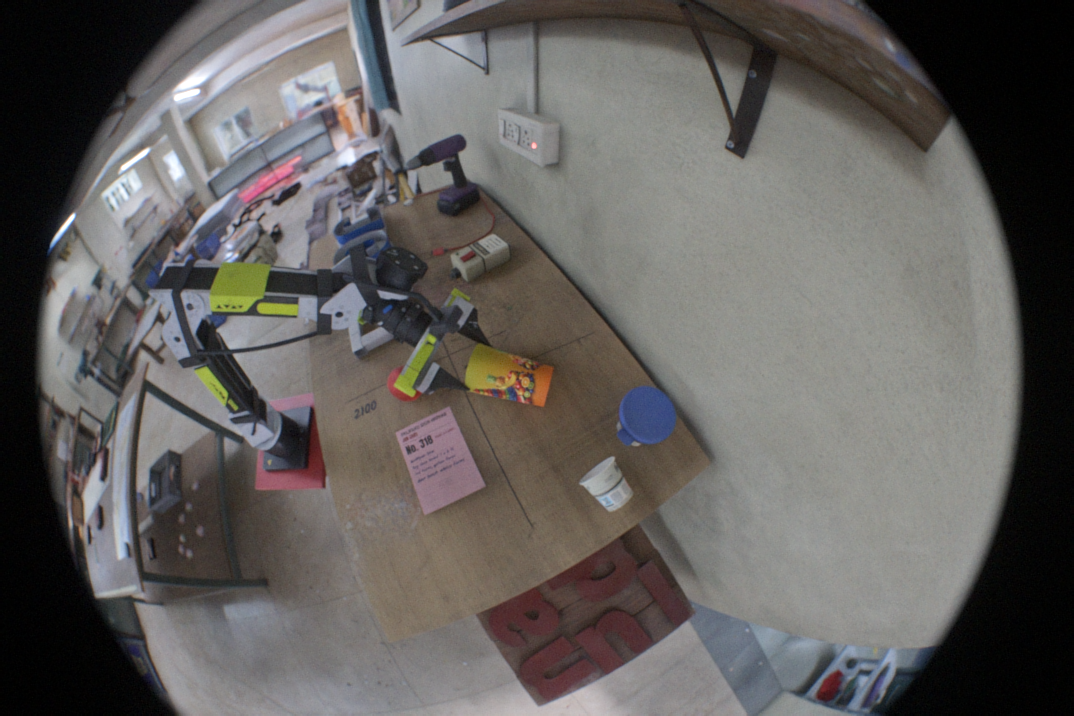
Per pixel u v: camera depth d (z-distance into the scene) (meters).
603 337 0.546
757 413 0.319
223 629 0.583
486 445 0.449
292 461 0.478
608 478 0.368
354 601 0.866
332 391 0.497
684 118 0.218
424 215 0.776
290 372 1.418
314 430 0.529
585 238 0.520
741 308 0.287
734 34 0.086
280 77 3.392
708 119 0.195
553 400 0.485
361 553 0.358
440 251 0.665
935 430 0.078
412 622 0.310
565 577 0.637
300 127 2.907
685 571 0.706
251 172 2.841
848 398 0.183
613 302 0.540
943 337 0.064
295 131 2.900
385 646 0.776
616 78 0.250
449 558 0.364
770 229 0.207
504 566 0.360
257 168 2.878
